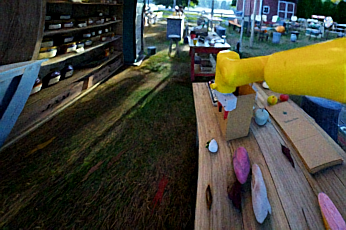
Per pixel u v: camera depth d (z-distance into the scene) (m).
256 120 0.651
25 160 1.115
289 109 0.761
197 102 0.828
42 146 1.161
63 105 1.401
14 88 1.045
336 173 0.505
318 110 1.133
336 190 0.472
